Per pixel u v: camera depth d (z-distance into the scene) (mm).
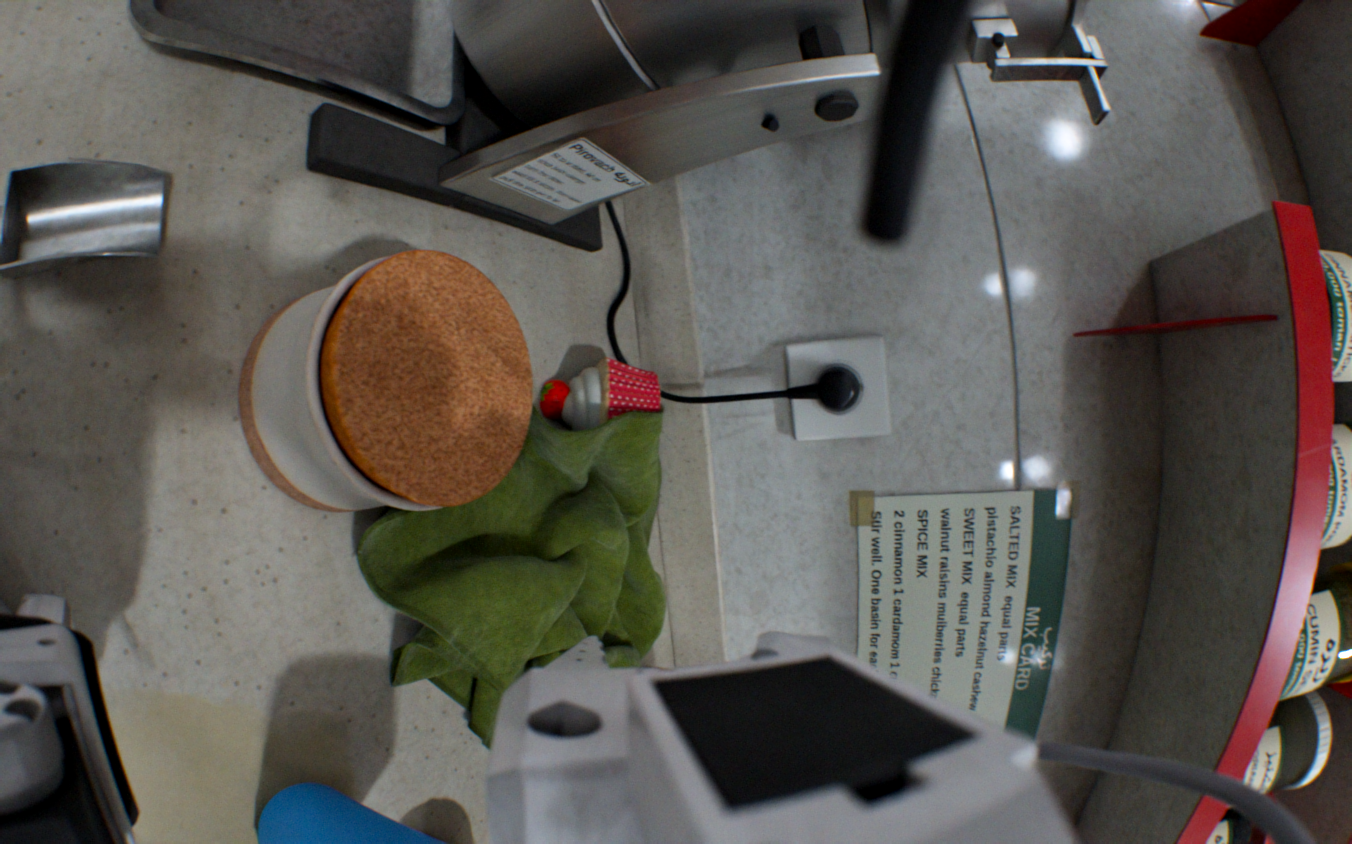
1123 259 276
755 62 198
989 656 366
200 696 124
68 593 84
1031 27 129
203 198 131
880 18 151
